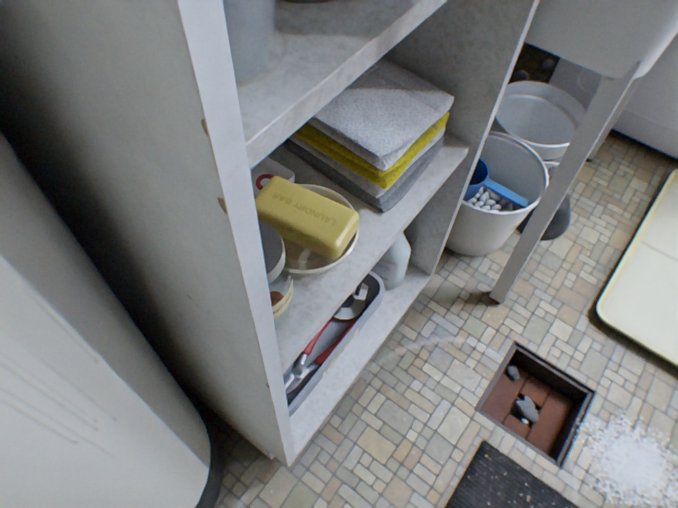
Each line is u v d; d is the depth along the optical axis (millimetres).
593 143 664
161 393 508
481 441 867
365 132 550
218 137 197
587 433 883
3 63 282
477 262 1068
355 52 279
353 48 281
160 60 175
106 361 372
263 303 328
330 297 533
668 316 1011
